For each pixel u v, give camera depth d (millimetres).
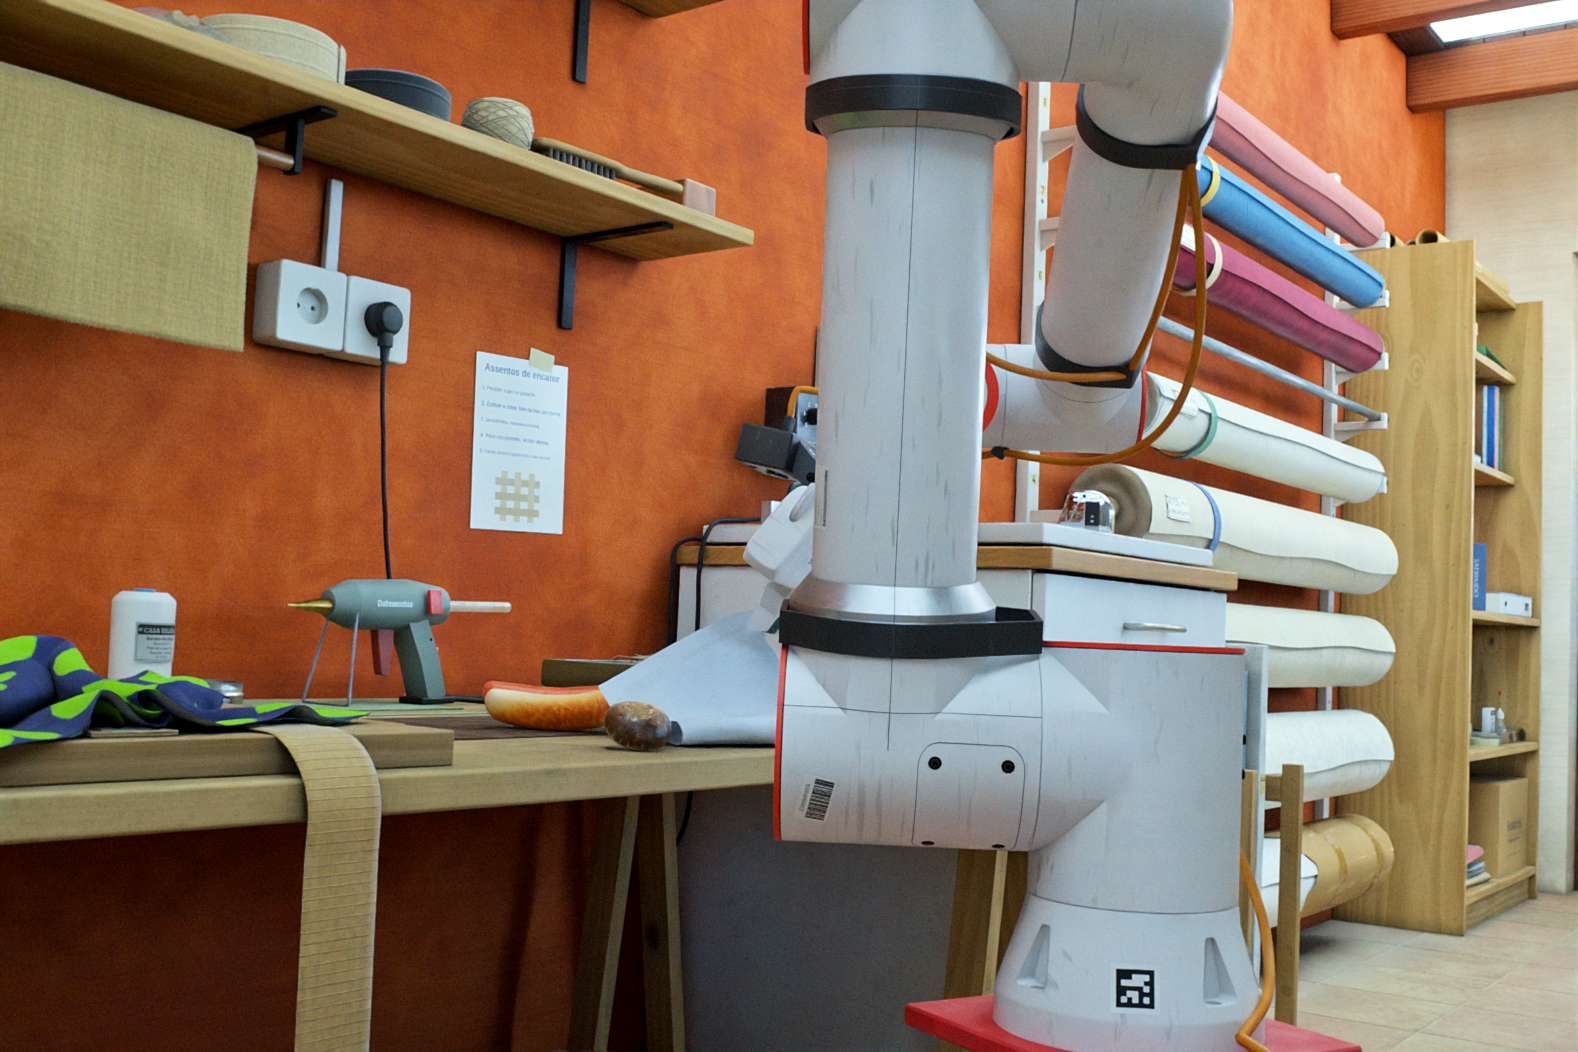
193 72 1422
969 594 851
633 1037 2088
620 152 2080
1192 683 832
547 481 1970
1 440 1424
